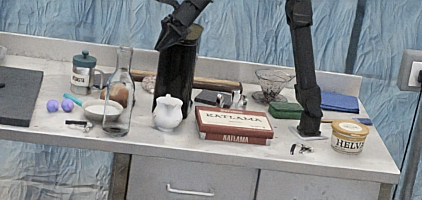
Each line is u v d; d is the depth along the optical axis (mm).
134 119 3006
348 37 3742
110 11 3649
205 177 2898
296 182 2918
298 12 2908
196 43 3000
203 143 2909
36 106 2990
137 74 3329
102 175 3858
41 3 3615
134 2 3644
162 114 2925
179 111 2944
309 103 3015
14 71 3171
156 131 2943
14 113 2849
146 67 3429
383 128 3857
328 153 2975
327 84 3482
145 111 3080
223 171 2895
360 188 2934
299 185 2921
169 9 3681
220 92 3114
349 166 2905
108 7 3642
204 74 3448
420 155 3805
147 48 3719
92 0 3639
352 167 2902
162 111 2925
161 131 2948
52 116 2935
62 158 3815
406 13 3724
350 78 3480
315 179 2918
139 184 2894
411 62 3485
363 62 3770
